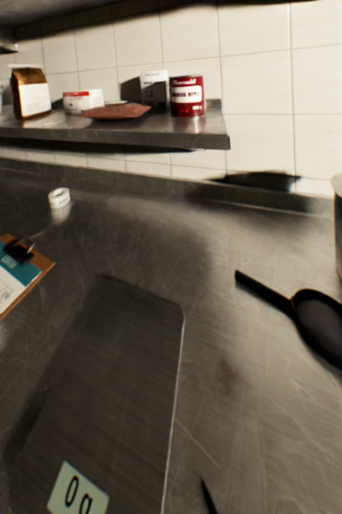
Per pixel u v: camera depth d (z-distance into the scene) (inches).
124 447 8.54
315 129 21.62
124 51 29.28
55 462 8.32
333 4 20.15
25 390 10.78
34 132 21.16
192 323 13.08
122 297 14.37
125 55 29.28
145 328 12.50
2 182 34.59
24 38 36.57
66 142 35.03
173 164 28.01
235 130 24.62
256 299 14.14
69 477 7.98
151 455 8.31
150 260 17.78
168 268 16.91
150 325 12.63
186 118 19.49
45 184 32.71
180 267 16.92
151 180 28.29
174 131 15.66
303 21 21.17
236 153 24.81
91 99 25.54
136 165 30.23
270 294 13.95
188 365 11.22
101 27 30.36
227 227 20.79
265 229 20.15
